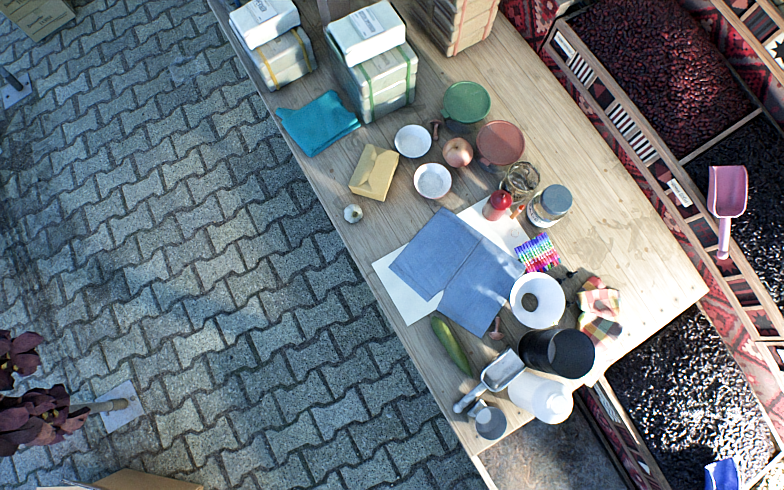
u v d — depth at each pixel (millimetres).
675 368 923
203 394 1632
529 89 1087
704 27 967
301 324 1689
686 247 978
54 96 1965
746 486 908
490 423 891
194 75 1965
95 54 2014
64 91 1968
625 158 1024
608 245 989
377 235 1002
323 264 1745
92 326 1696
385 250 994
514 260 976
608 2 957
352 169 1041
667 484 917
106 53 2013
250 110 1911
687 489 898
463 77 1097
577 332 770
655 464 929
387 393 1625
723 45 946
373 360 1656
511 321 953
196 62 1980
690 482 902
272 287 1724
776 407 913
